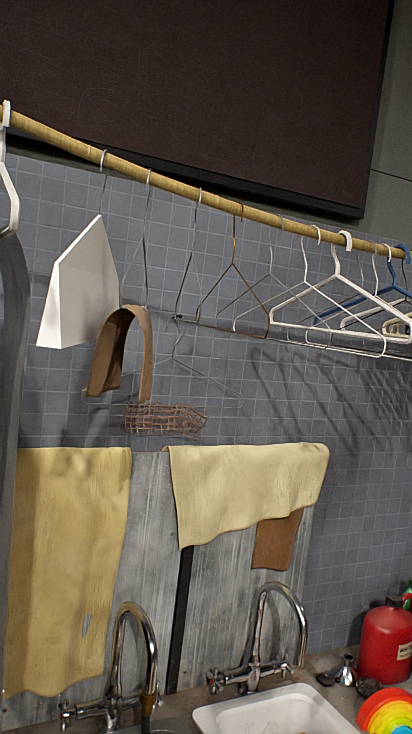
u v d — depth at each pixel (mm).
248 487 1475
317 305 1551
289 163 1831
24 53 1432
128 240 1284
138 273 1305
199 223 1358
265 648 1603
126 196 1268
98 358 825
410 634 1623
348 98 1900
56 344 677
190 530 1425
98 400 1304
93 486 1287
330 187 1917
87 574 1311
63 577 1271
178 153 1655
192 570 1455
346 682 1591
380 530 1786
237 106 1720
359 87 1914
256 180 1785
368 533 1764
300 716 1512
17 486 1211
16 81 1433
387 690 1453
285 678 1594
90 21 1494
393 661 1609
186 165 1676
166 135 1631
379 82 1955
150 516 1378
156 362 1357
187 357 1393
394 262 1657
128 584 1376
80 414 1289
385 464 1756
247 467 1464
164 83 1607
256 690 1511
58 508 1258
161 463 1371
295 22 1770
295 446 1540
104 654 1364
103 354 833
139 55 1564
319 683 1590
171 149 1644
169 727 1352
